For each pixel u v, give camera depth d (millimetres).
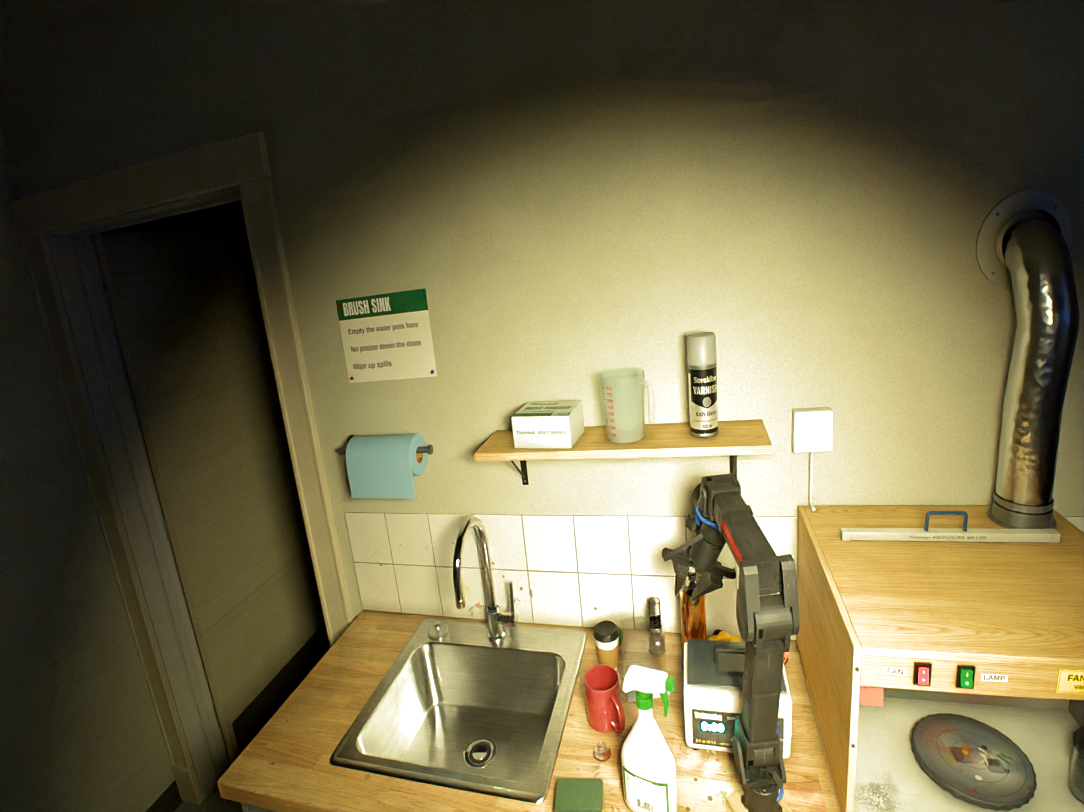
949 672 815
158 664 2144
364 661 1536
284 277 1548
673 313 1291
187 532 2244
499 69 1273
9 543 1757
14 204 1785
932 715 1078
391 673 1472
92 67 1599
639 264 1287
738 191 1191
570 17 1205
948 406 1170
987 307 1108
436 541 1626
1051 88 996
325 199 1479
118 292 1998
